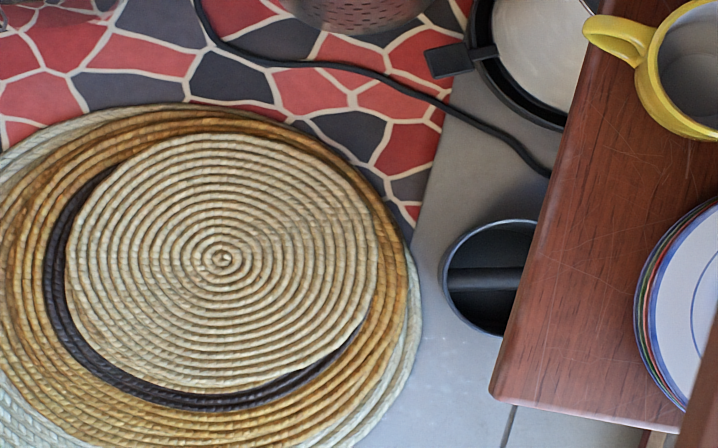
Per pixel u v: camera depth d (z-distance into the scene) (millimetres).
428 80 773
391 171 770
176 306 742
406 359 759
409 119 772
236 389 745
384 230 751
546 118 752
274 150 746
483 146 773
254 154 746
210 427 744
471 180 772
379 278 749
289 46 774
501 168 772
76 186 752
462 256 764
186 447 751
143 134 756
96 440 750
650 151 411
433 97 768
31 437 757
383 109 772
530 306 409
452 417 765
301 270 742
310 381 747
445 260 674
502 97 757
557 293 409
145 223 743
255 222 744
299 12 744
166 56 773
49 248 749
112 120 767
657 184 411
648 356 388
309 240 743
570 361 408
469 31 767
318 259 742
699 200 411
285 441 750
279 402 745
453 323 767
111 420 750
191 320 741
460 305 763
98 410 752
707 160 411
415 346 760
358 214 745
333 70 773
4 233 758
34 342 748
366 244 745
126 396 746
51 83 773
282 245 745
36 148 765
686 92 405
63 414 750
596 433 764
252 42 774
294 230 743
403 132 771
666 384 381
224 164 747
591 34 378
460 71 734
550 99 723
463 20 775
